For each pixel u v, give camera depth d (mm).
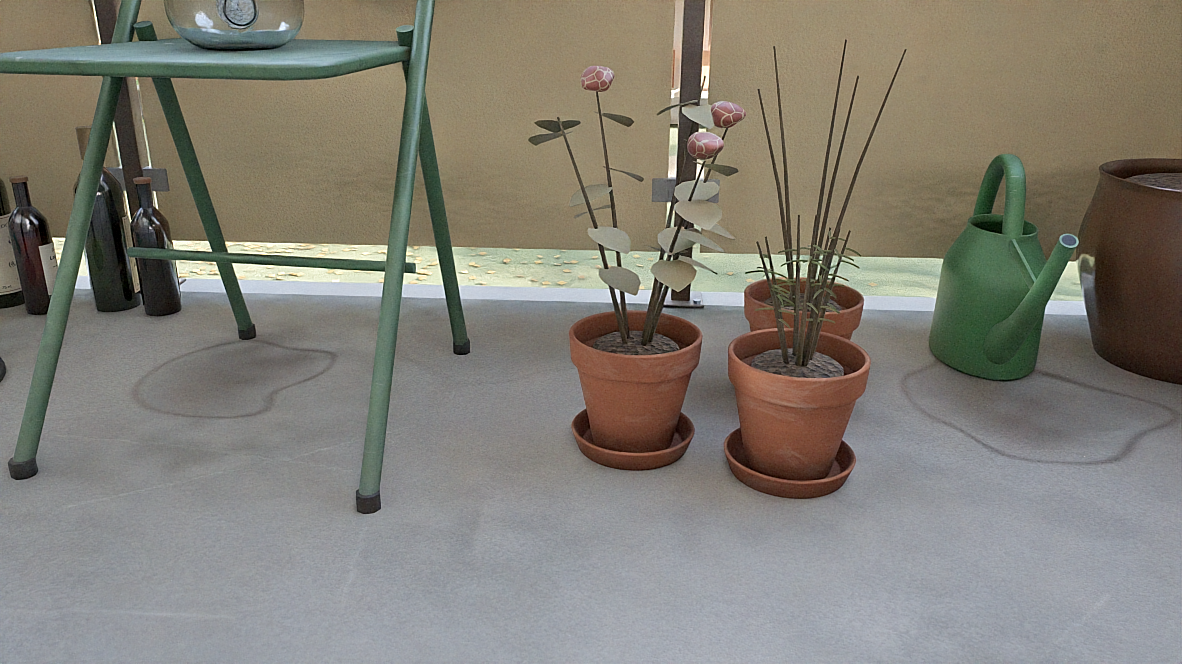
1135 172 1440
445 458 1089
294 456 1090
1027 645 787
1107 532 952
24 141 1603
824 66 1485
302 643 781
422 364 1358
